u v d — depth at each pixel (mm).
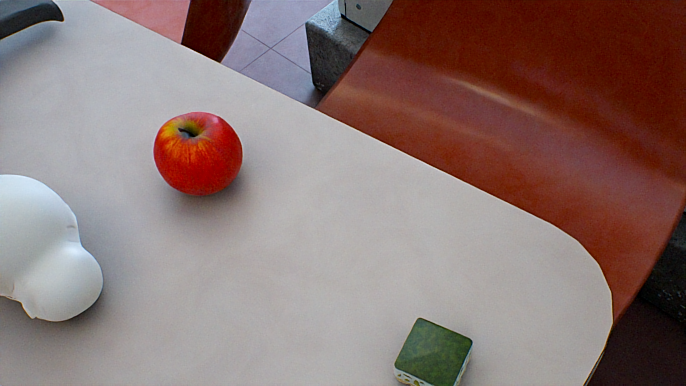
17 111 706
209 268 592
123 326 568
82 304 552
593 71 965
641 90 923
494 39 1023
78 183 651
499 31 1014
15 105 711
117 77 723
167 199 634
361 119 1055
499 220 598
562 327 542
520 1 976
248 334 556
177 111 691
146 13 1243
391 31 1063
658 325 1329
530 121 1026
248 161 651
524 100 1030
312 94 1711
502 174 1005
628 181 946
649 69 903
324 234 602
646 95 919
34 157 672
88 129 687
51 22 777
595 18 929
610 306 548
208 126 599
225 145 596
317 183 632
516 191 987
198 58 730
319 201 621
